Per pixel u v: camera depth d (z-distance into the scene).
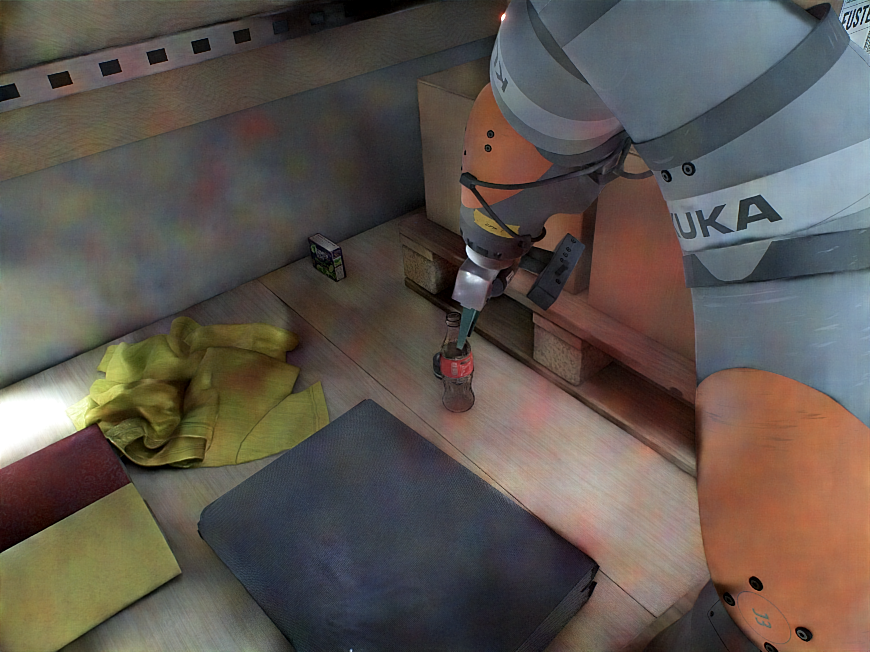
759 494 0.376
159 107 1.132
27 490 0.827
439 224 1.240
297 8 1.190
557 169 0.713
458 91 1.047
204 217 1.281
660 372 0.896
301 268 1.426
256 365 1.125
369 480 0.862
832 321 0.354
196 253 1.304
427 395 1.095
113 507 0.789
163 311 1.314
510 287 1.075
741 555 0.389
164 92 1.126
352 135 1.412
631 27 0.345
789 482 0.364
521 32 0.515
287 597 0.746
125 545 0.767
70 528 0.769
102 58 1.030
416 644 0.690
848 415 0.351
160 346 1.099
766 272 0.368
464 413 1.058
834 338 0.354
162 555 0.786
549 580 0.737
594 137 0.581
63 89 1.015
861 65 0.350
